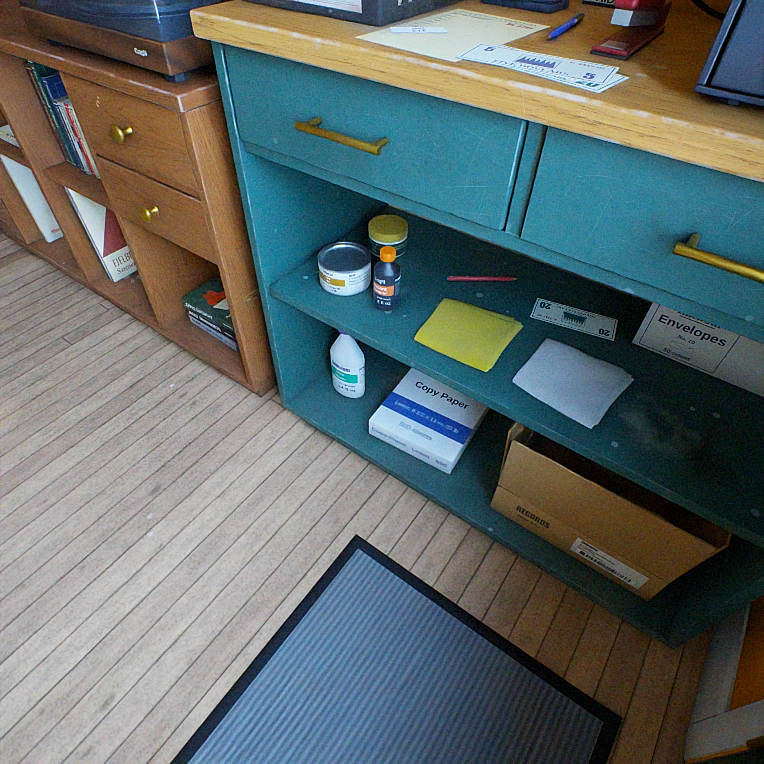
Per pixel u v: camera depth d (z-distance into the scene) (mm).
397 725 886
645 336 886
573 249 564
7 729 872
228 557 1094
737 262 444
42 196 1656
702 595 853
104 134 985
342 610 1018
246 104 729
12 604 1017
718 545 779
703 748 817
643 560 878
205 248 1017
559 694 922
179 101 782
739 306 495
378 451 1171
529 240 590
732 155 409
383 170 655
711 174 444
